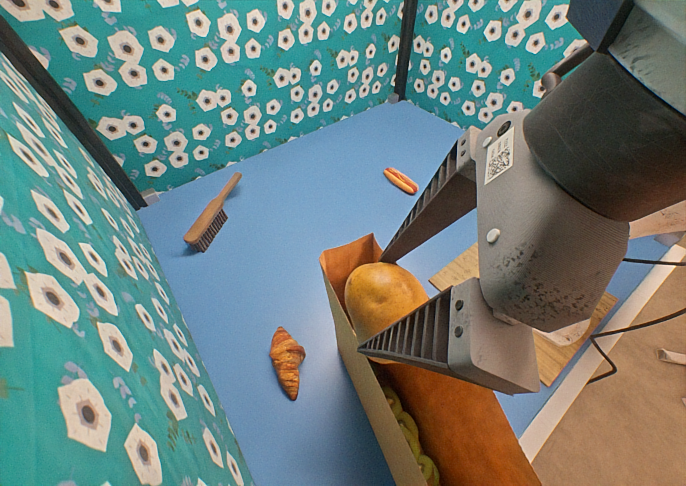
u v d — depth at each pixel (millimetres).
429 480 459
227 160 1130
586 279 99
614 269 100
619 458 1255
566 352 669
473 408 338
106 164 868
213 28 857
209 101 965
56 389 218
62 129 701
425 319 142
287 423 593
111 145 874
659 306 1681
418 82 1367
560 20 879
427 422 479
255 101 1060
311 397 623
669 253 859
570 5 84
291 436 579
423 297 240
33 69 685
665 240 867
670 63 73
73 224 418
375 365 662
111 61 770
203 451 398
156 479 270
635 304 757
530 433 583
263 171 1122
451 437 404
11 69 629
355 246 417
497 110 1139
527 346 114
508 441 277
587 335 694
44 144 514
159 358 431
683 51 71
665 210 423
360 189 1048
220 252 874
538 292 97
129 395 301
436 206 204
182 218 967
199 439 407
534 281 96
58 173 488
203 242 889
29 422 187
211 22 846
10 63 654
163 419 340
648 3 67
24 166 388
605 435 1301
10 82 565
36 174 406
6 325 211
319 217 962
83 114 798
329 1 1012
